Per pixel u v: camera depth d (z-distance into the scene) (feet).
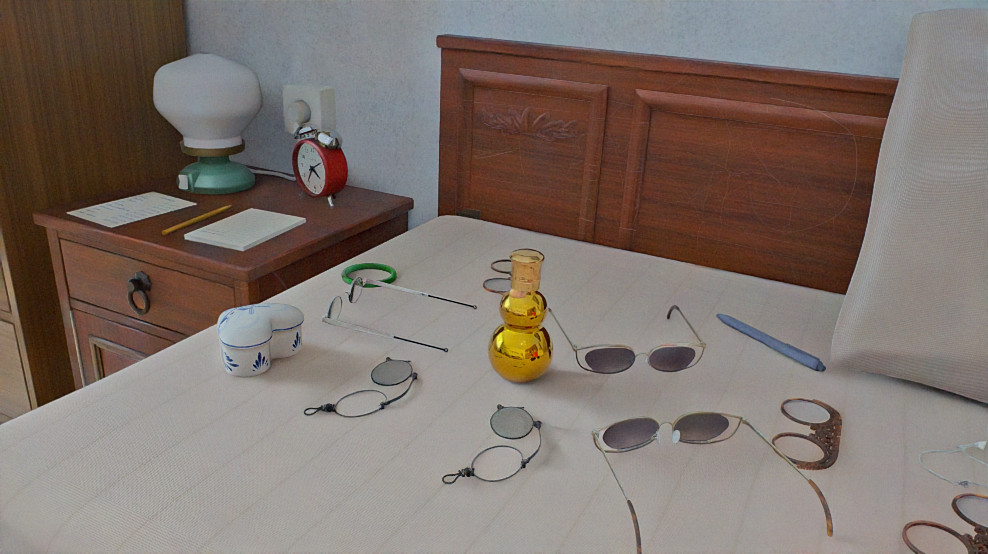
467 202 4.074
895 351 2.395
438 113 4.175
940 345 2.321
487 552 1.716
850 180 3.215
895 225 2.458
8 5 3.753
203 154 4.149
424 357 2.544
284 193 4.290
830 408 2.354
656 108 3.471
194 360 2.446
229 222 3.723
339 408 2.234
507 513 1.844
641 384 2.450
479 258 3.404
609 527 1.817
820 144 3.222
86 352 4.043
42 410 2.161
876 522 1.882
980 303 2.276
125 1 4.304
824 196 3.280
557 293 3.091
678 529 1.823
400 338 2.601
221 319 2.434
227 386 2.312
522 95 3.748
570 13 3.678
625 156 3.615
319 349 2.557
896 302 2.385
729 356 2.658
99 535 1.735
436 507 1.850
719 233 3.533
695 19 3.437
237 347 2.321
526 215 3.951
